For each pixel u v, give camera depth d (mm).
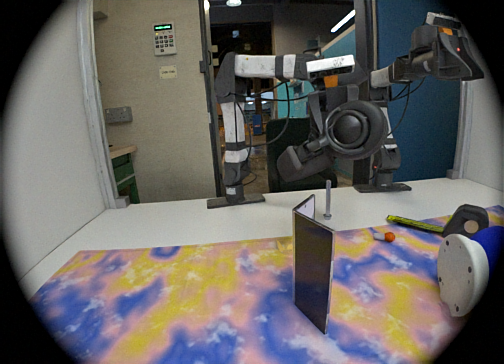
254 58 595
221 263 451
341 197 764
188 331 298
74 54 623
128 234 590
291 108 7929
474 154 806
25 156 445
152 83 1230
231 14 7205
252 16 7268
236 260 458
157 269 439
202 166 1369
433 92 1221
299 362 246
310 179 1768
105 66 1184
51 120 536
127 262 463
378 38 1205
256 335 288
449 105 1224
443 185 802
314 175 1885
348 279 379
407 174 1369
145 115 1271
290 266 429
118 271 433
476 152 795
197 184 1396
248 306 340
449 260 290
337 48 3444
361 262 422
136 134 1293
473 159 813
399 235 501
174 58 1206
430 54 462
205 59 1231
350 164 3413
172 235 576
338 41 3376
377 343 257
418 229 517
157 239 559
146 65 1203
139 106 1256
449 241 292
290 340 277
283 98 7824
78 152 648
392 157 738
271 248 493
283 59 555
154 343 277
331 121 352
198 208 746
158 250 508
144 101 1251
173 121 1291
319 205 710
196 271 430
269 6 7217
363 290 344
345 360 241
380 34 1186
